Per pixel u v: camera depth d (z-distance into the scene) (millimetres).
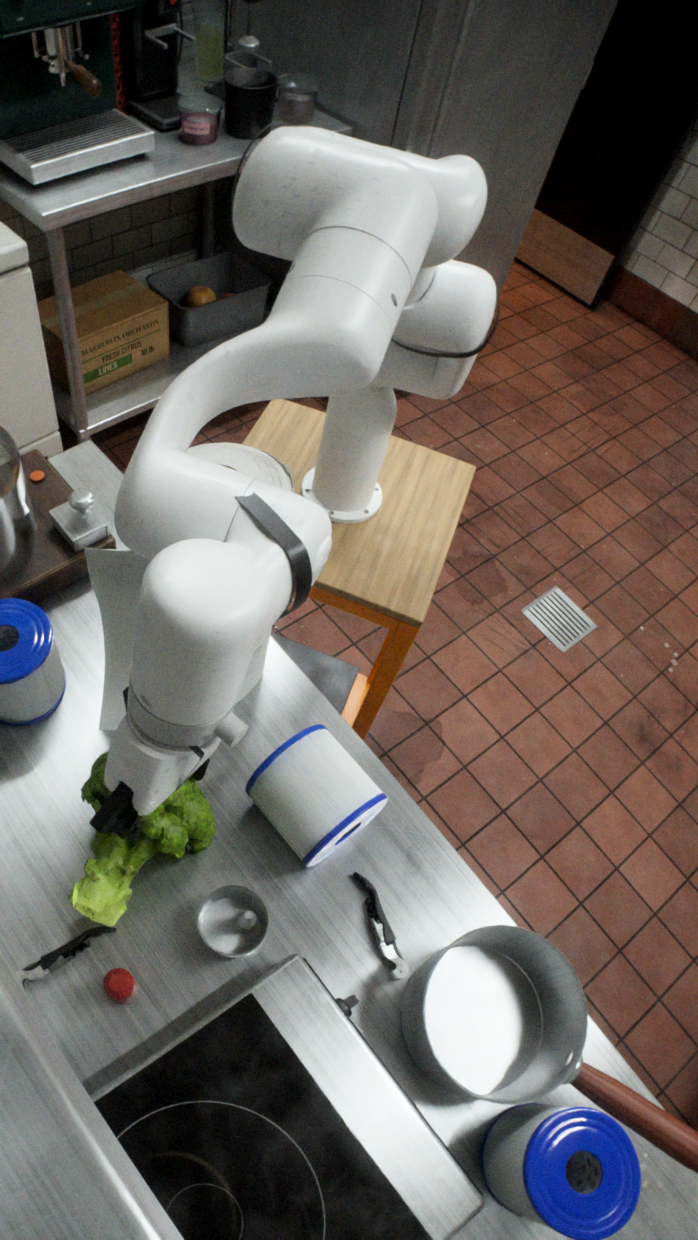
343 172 401
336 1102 582
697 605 2025
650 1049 1468
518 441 2319
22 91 1331
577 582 2046
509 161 1715
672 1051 1465
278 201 419
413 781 1756
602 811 1724
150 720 465
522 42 1445
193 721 452
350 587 965
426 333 678
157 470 418
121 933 705
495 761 1782
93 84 1201
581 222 2549
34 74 1319
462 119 1518
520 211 1905
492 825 1707
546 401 2429
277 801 681
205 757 579
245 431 2294
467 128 1548
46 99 1368
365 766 786
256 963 694
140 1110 575
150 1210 145
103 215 1984
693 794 1746
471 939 668
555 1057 609
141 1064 597
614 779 1763
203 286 2124
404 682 1878
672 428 2399
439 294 644
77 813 759
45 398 1744
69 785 773
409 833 753
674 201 2364
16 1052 153
